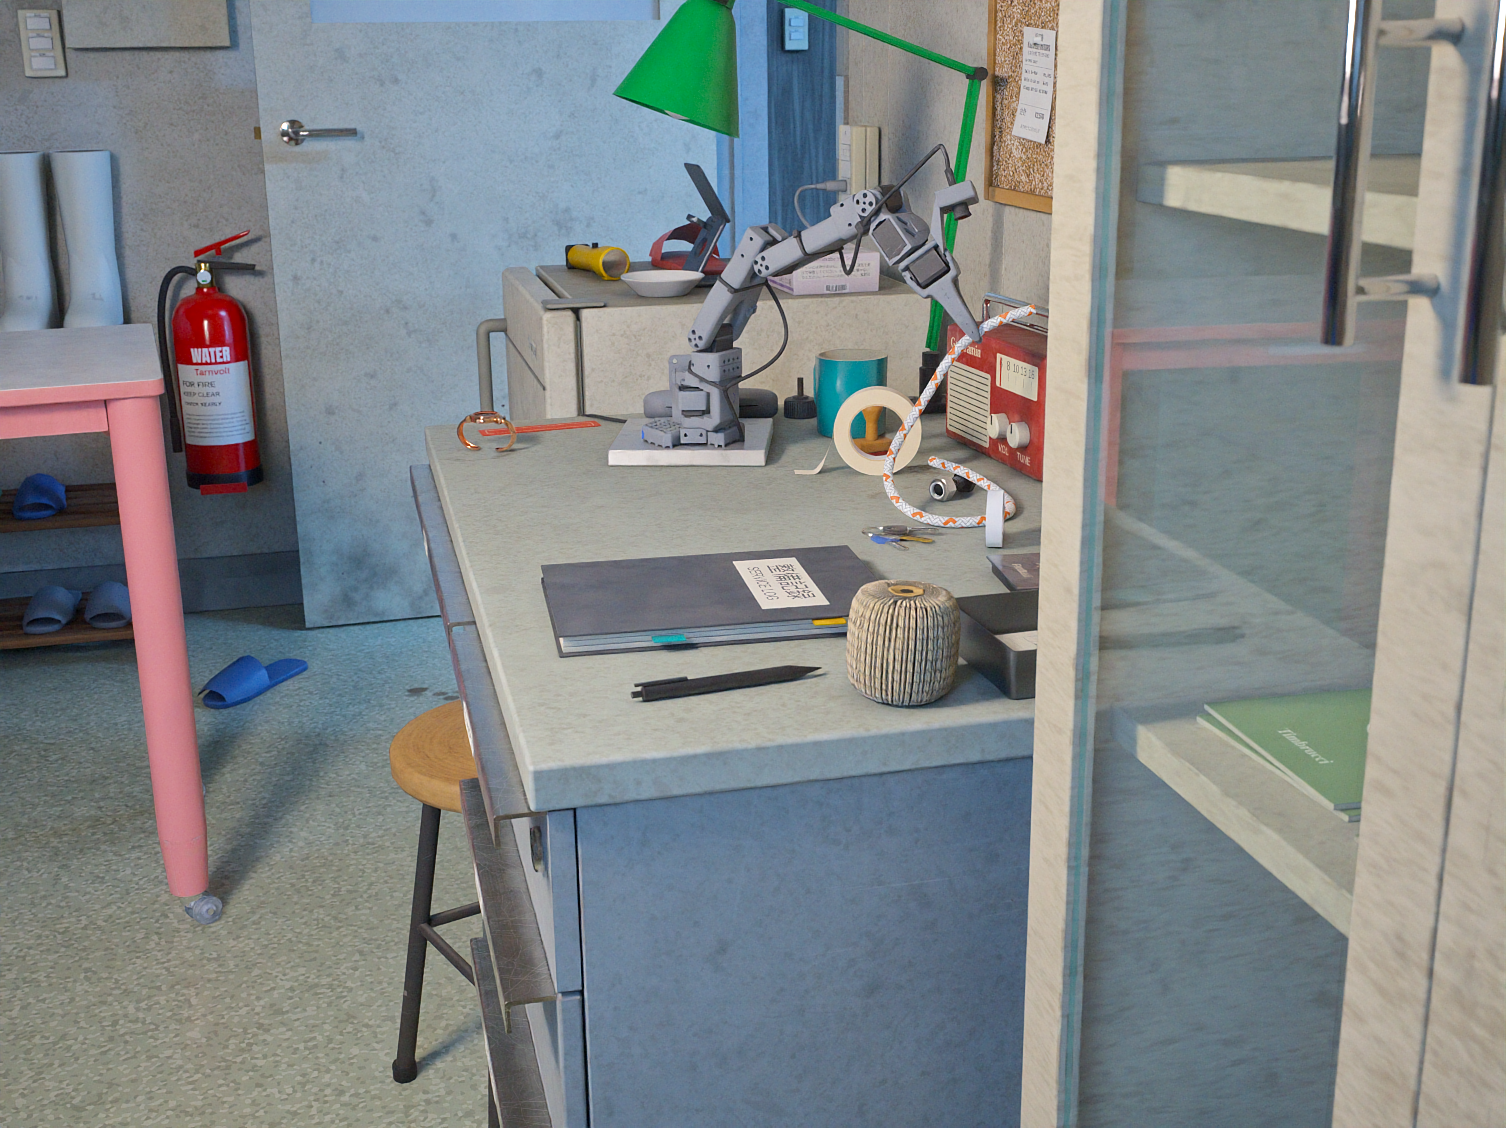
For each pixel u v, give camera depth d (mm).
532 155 3461
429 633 3572
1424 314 651
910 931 1181
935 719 1139
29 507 3356
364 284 3440
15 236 3303
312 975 2251
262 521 3705
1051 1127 1090
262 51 3274
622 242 3557
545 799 1080
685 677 1183
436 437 1994
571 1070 1150
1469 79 615
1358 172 619
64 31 3284
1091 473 968
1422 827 679
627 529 1600
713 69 1888
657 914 1132
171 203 3489
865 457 1785
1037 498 1690
